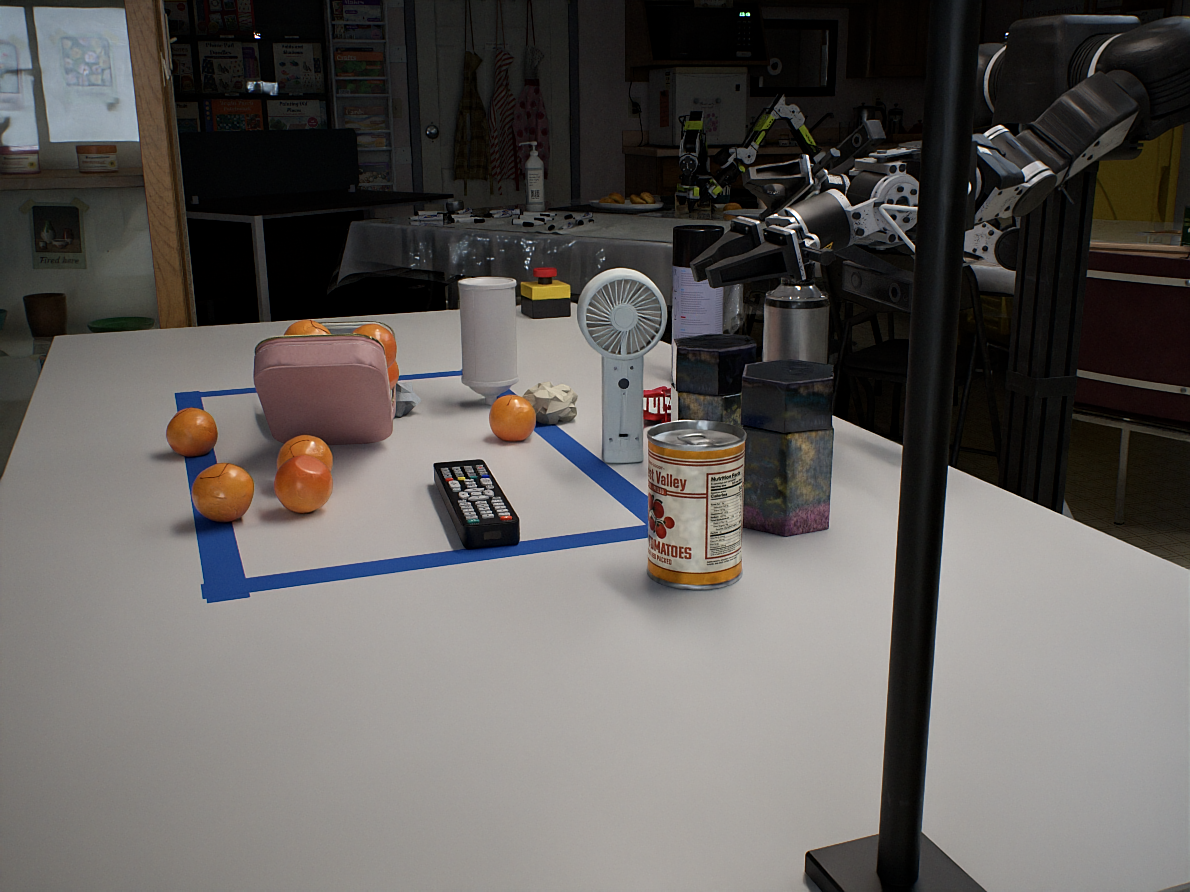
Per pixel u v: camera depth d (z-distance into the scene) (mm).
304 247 5951
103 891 542
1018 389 1551
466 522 959
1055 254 1489
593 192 7496
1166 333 2677
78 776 636
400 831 584
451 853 567
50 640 800
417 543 973
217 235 5537
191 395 1489
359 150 6986
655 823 589
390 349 1191
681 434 895
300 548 964
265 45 6695
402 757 651
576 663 760
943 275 450
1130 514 3456
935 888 519
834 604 846
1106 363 2810
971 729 675
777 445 964
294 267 5921
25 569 925
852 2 7359
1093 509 3501
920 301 456
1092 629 802
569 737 670
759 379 961
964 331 5631
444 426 1333
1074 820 588
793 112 4666
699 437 886
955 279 451
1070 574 897
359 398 1176
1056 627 806
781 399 951
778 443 963
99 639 801
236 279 5658
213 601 861
